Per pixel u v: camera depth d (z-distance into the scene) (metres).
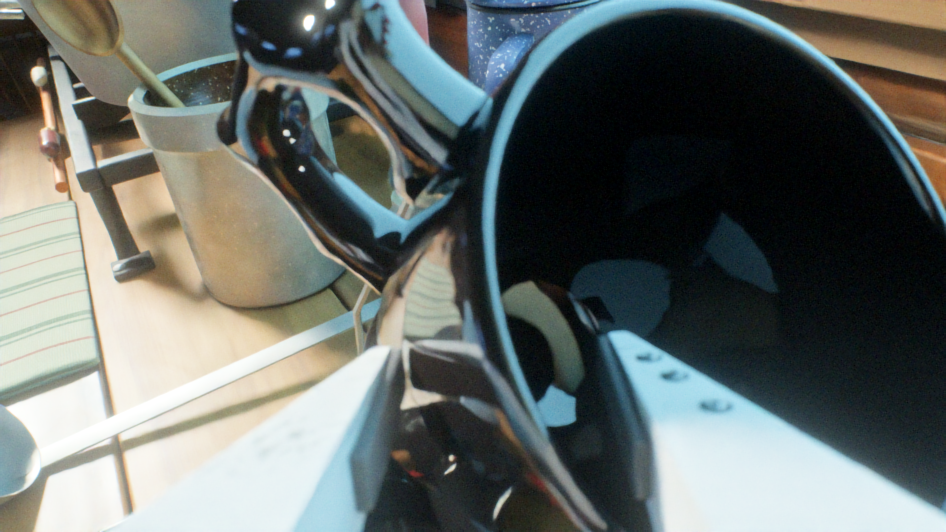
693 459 0.065
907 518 0.053
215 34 0.536
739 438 0.068
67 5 0.444
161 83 0.460
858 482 0.059
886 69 0.414
